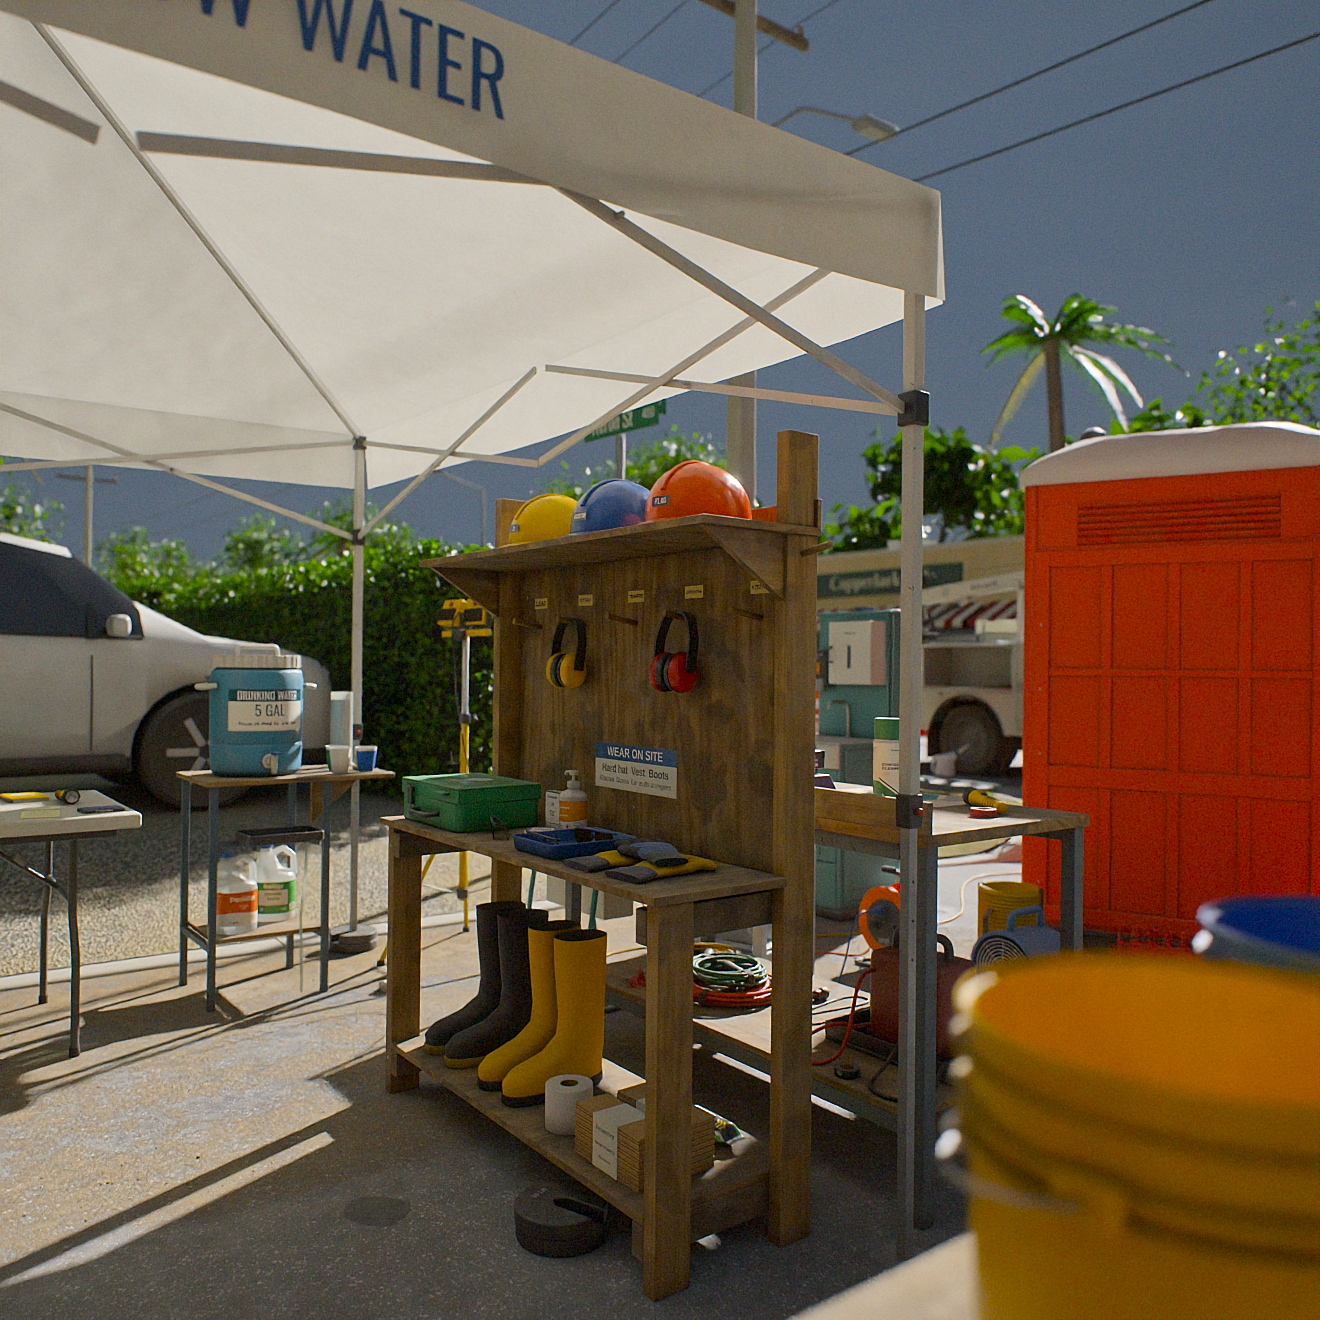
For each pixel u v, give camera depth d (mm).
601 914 3822
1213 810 4394
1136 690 4542
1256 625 4324
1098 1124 487
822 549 2248
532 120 1638
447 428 4038
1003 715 12183
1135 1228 476
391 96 1496
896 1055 2660
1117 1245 485
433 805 2913
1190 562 4437
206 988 3765
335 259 3191
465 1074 2819
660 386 2926
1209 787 4389
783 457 2287
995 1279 550
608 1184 2229
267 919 4054
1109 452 4619
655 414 6565
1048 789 4713
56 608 6157
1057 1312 509
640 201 1767
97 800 3681
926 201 2206
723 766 2538
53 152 3000
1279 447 4276
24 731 5994
